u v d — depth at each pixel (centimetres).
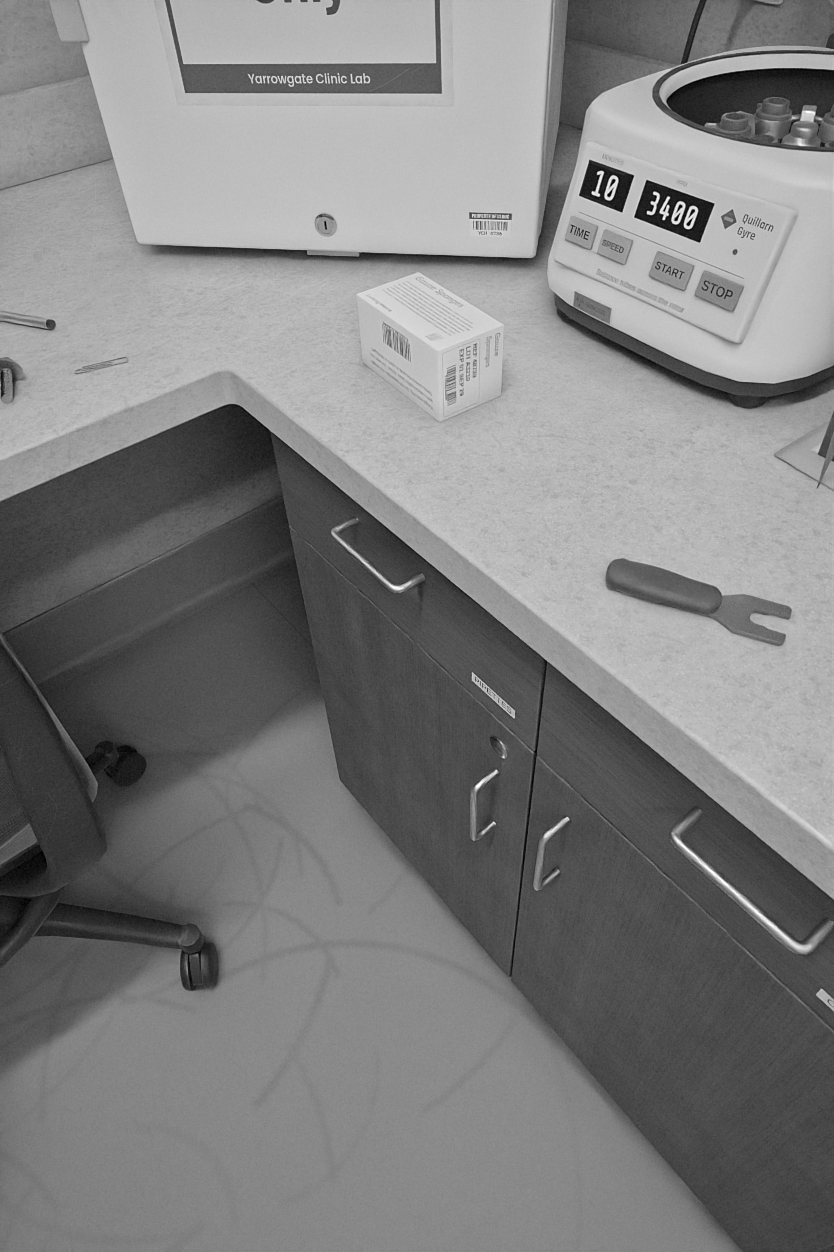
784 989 60.7
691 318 69.1
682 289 68.8
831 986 55.9
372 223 89.7
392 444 70.6
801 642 54.2
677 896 66.6
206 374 79.5
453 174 84.7
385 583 74.5
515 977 112.3
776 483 65.2
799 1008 60.3
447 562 63.7
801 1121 68.3
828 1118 64.6
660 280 70.1
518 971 109.9
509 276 90.5
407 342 70.9
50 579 155.3
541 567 59.9
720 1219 94.5
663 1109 92.0
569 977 95.5
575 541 61.6
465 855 104.1
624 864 71.2
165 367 80.5
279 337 83.6
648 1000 81.0
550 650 57.8
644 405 73.1
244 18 77.7
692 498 64.4
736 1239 93.5
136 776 149.0
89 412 75.7
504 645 69.3
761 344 66.9
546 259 92.9
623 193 71.0
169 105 84.5
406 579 78.4
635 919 74.6
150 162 88.9
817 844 45.4
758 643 54.3
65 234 102.7
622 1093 100.4
